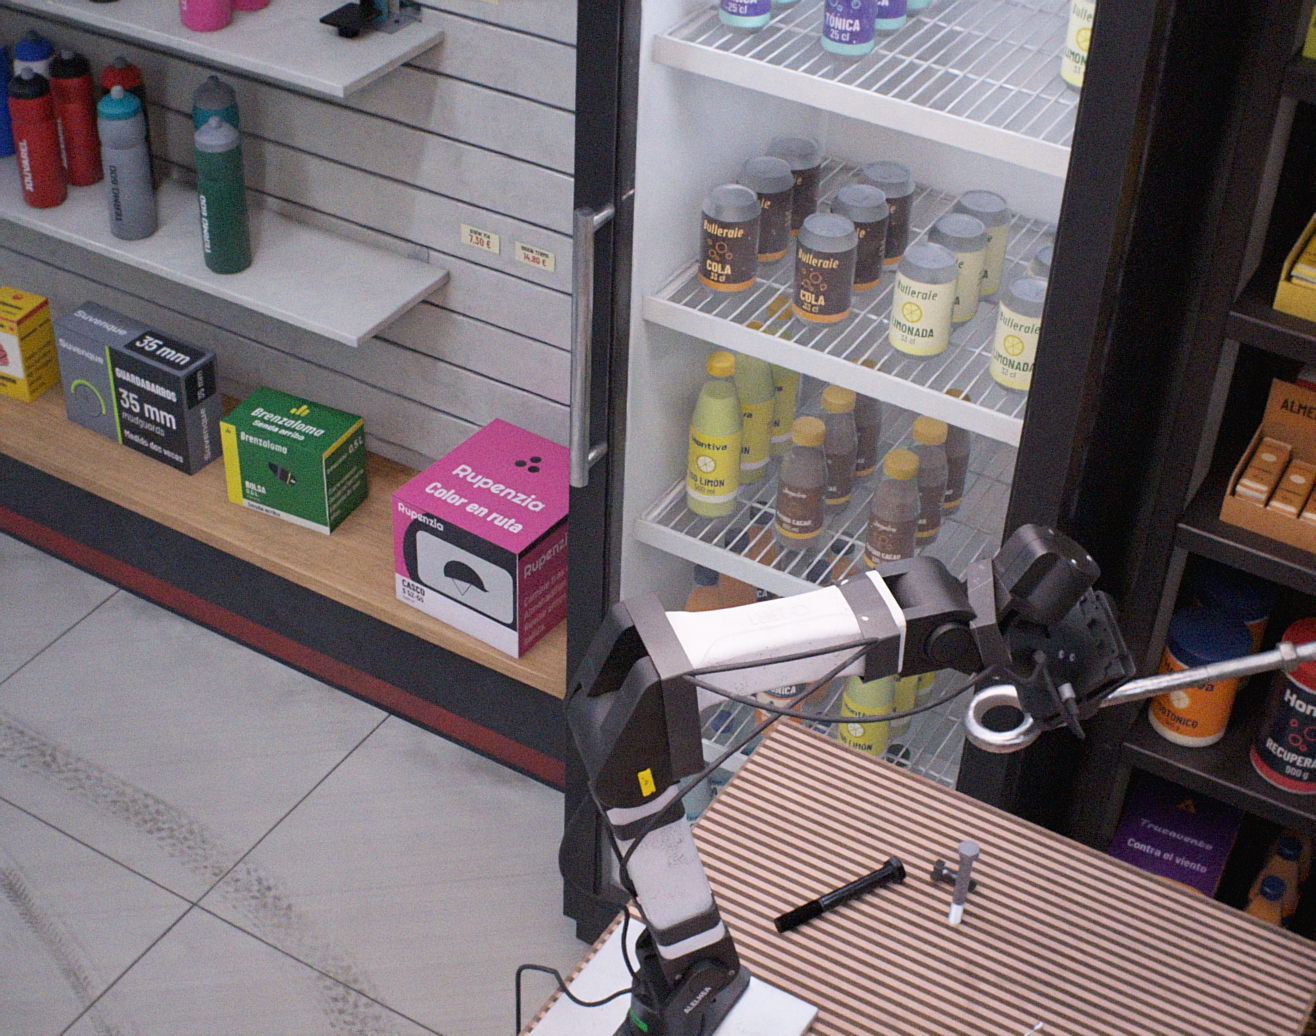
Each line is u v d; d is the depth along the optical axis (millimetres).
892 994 1745
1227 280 2018
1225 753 2405
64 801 3023
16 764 3082
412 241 3058
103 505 3334
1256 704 2480
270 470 3143
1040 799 2447
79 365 3295
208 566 3265
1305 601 2569
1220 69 1949
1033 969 1774
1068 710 1533
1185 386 2109
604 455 2234
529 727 3046
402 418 3267
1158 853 2595
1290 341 2018
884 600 1429
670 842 1499
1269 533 2192
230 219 2939
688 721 1390
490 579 2889
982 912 1827
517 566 2839
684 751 1409
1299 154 2226
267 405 3172
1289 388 2238
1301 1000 1753
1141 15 1638
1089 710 1627
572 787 2579
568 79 2728
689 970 1584
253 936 2830
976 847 1760
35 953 2778
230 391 3492
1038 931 1811
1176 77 1782
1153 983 1765
